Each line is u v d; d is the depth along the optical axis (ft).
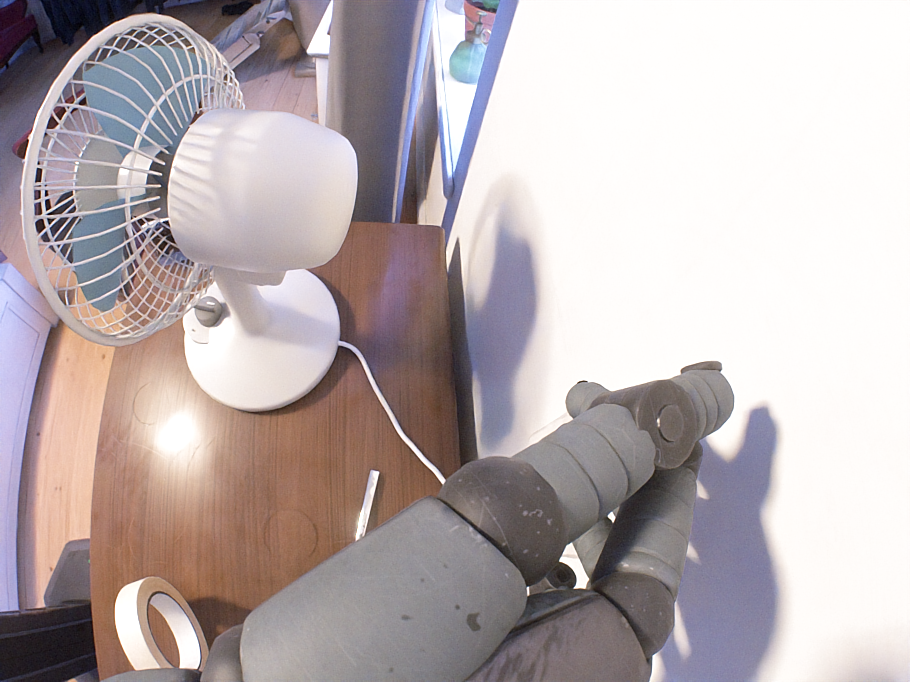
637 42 0.501
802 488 0.275
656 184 0.507
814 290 0.278
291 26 7.336
